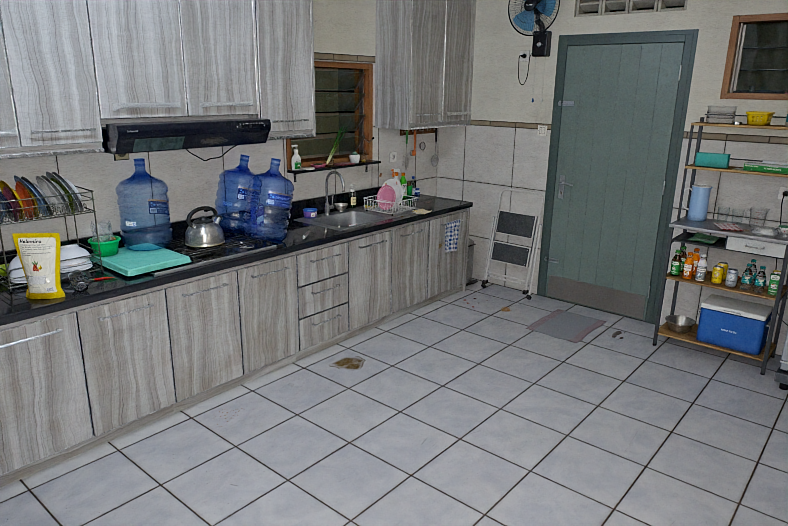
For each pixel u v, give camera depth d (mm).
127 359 2955
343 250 3986
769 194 3934
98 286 2846
